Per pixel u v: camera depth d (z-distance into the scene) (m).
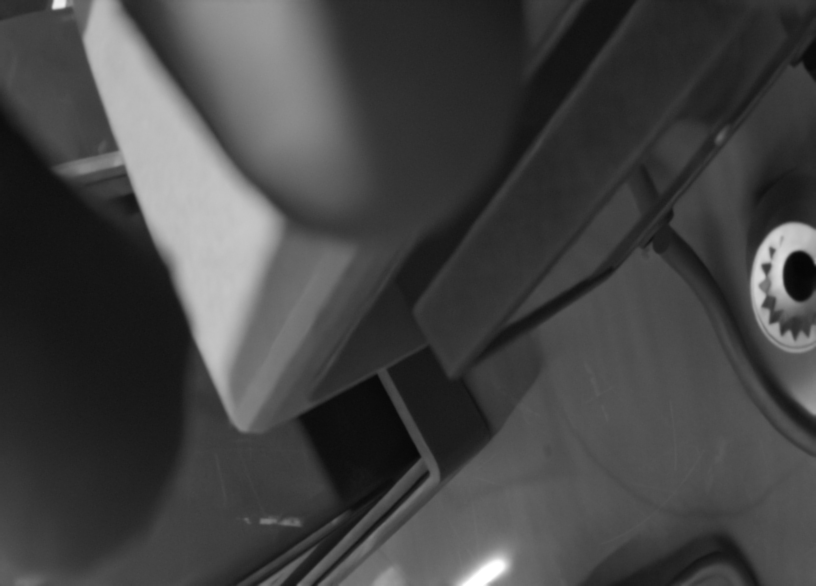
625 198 0.107
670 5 0.059
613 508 0.192
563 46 0.058
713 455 0.168
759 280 0.115
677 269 0.144
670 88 0.061
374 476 0.193
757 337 0.156
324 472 0.182
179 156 0.084
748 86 0.090
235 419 0.086
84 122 0.188
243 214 0.077
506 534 0.220
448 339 0.085
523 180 0.074
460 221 0.075
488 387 0.215
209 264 0.083
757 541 0.162
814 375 0.146
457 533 0.234
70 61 0.195
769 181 0.147
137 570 0.137
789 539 0.155
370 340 0.085
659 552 0.184
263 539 0.161
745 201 0.152
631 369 0.181
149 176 0.090
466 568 0.235
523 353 0.204
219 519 0.156
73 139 0.182
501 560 0.223
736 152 0.152
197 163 0.081
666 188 0.102
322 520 0.178
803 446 0.145
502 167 0.071
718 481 0.168
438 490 0.224
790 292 0.121
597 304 0.185
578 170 0.069
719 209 0.157
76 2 0.102
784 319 0.120
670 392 0.174
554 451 0.202
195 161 0.082
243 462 0.169
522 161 0.073
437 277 0.084
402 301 0.082
